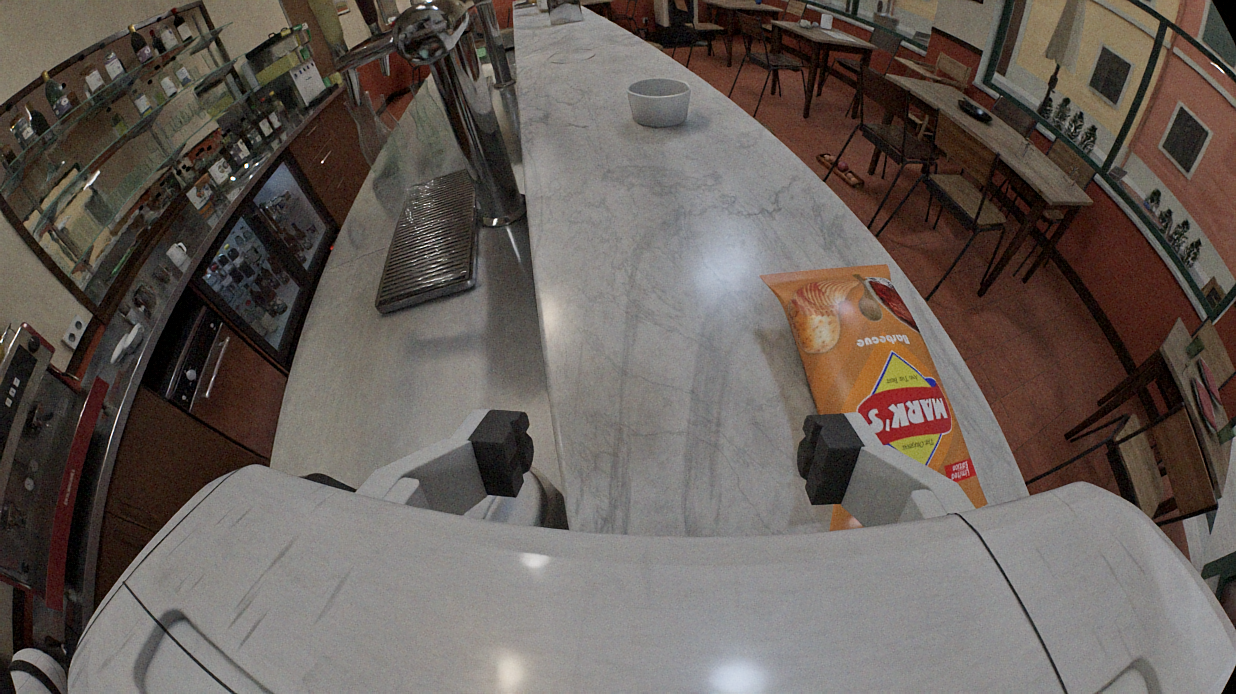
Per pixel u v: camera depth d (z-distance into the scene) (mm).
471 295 593
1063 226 1081
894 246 1749
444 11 304
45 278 452
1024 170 966
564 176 393
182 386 939
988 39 1344
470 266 627
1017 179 1029
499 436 90
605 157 407
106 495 484
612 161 400
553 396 249
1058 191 883
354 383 528
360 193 887
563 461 224
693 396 237
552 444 443
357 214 820
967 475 152
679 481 209
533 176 402
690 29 3320
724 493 202
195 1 921
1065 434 977
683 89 432
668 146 409
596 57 677
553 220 350
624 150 412
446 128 1038
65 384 480
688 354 254
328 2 272
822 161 2216
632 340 265
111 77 525
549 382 256
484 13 961
